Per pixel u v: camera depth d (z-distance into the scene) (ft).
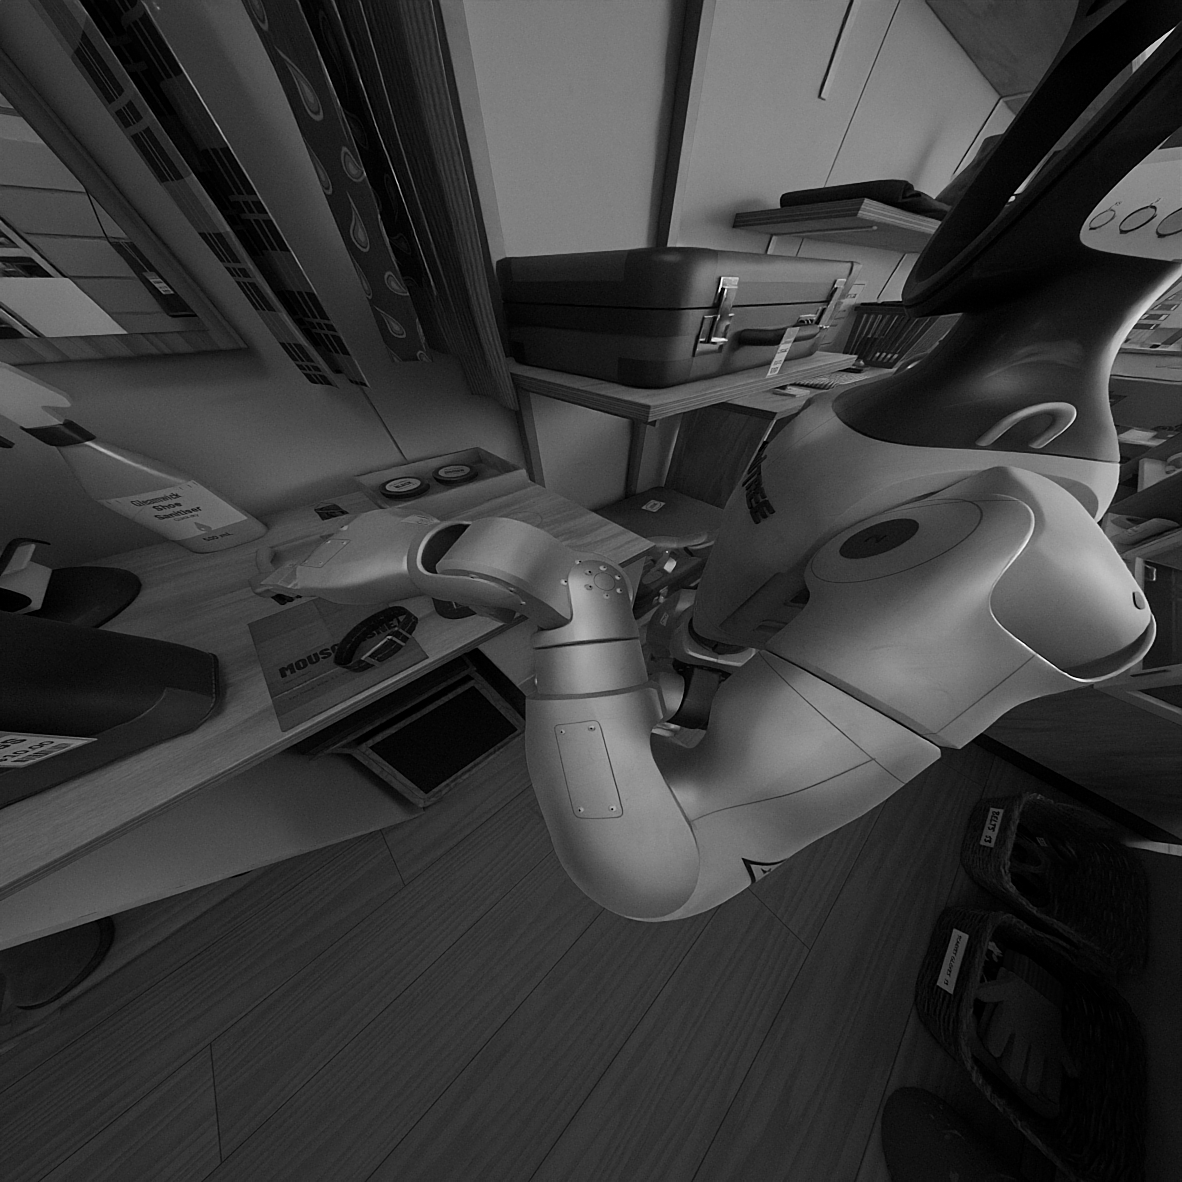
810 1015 2.017
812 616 0.405
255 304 0.972
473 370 1.551
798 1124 1.755
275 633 1.060
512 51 1.119
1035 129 0.383
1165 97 0.246
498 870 2.513
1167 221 5.449
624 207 1.654
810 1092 1.824
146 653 0.795
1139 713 2.120
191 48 0.826
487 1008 2.034
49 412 0.947
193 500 1.234
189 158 0.829
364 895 2.409
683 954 2.200
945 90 2.354
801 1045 1.937
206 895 2.265
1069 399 0.419
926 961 2.156
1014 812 2.496
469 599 0.494
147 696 0.731
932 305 0.421
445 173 0.931
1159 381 5.735
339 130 0.787
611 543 1.456
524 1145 1.711
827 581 0.411
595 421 2.584
